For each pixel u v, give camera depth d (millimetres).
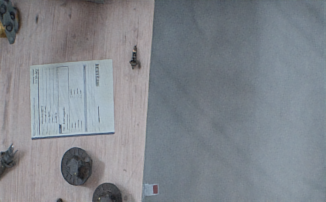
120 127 922
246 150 1768
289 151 1780
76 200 925
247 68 1750
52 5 898
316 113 1778
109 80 914
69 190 923
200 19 1727
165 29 1720
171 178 1755
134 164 929
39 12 897
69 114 913
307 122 1778
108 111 918
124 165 927
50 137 913
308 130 1780
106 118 918
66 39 904
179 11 1720
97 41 909
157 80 1730
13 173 913
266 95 1761
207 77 1742
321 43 1764
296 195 1792
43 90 906
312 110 1777
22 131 909
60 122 913
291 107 1770
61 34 903
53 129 912
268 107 1764
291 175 1786
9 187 914
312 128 1781
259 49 1749
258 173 1776
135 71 918
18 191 916
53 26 901
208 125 1753
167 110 1739
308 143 1783
